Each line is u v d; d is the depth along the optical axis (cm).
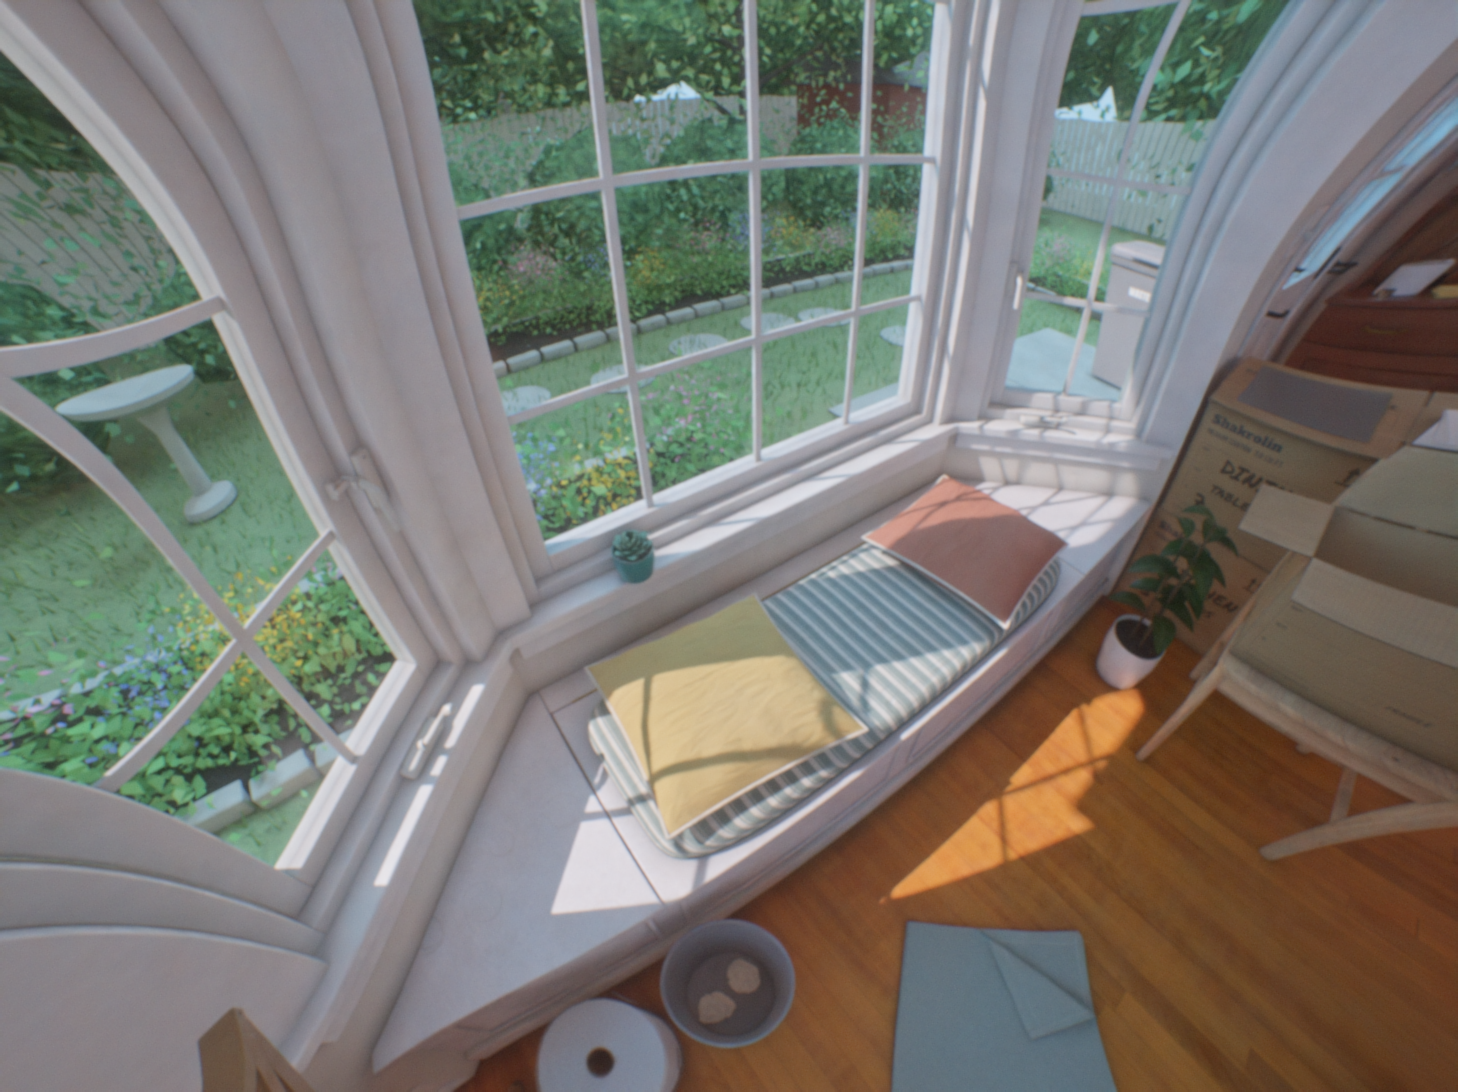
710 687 95.2
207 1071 30.0
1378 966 95.5
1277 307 162.3
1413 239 200.2
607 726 102.3
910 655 110.8
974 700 138.6
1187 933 98.9
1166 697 147.2
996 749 142.8
